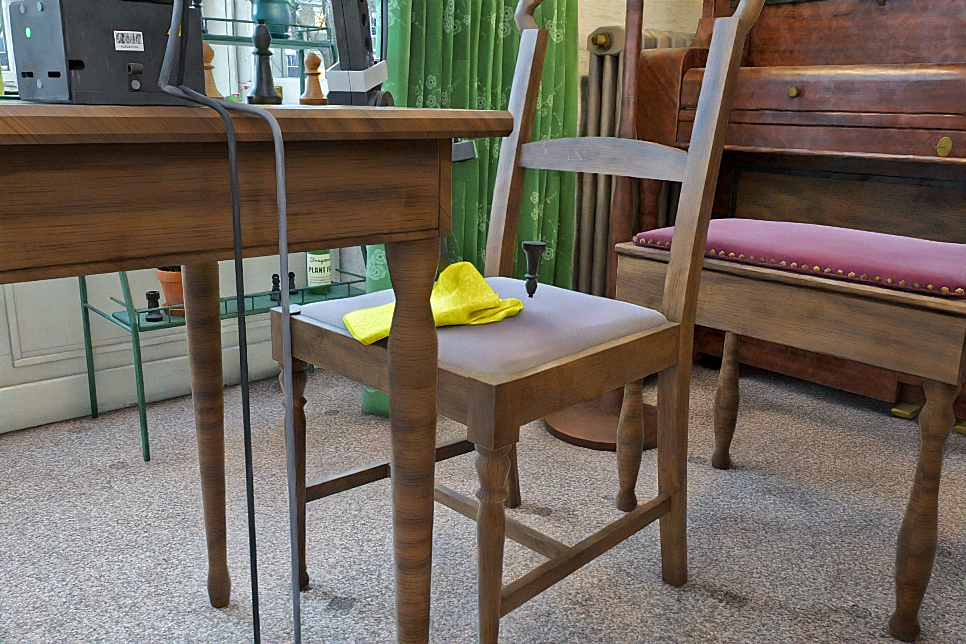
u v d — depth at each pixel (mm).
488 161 1970
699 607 1284
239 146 631
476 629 1219
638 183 2158
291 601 1279
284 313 607
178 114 559
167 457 1776
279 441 1869
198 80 623
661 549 1327
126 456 1778
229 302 1900
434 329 797
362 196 708
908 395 2000
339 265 2386
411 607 855
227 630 1207
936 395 1126
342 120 637
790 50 2064
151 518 1521
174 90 565
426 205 753
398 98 1789
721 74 1150
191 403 2089
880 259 1201
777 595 1320
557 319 1108
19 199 544
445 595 1301
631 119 1806
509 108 1417
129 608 1255
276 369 2293
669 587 1335
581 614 1260
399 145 722
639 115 2091
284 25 1915
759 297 1287
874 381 2024
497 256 1429
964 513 1601
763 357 2235
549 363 995
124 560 1383
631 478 1561
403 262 763
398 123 669
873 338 1167
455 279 1139
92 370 1937
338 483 1318
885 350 1157
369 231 720
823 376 2118
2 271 547
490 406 914
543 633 1213
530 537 1158
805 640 1211
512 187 1413
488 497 950
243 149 633
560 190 2187
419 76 1825
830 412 2113
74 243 570
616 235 1862
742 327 1316
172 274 1739
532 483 1687
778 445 1901
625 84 1791
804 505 1618
